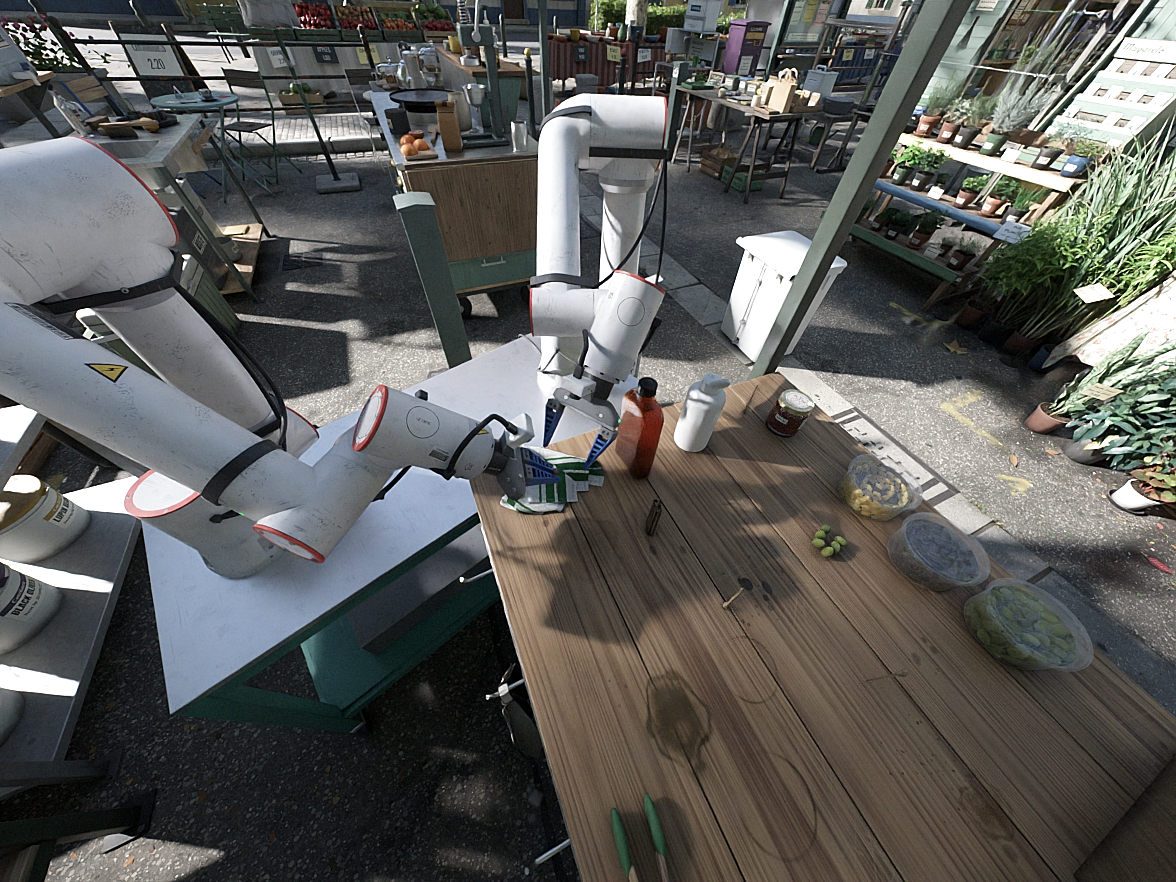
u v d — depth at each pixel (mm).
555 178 669
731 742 483
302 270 2864
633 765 465
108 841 976
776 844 427
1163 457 1582
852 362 2388
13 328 341
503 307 2644
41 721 1006
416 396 460
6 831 775
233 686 649
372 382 2109
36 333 349
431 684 1219
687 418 725
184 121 2475
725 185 4506
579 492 712
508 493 519
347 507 445
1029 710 518
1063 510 1736
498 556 627
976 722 507
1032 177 2464
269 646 654
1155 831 416
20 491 1222
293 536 400
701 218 3822
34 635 1127
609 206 806
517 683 568
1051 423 1974
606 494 712
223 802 1032
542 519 674
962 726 503
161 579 718
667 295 2831
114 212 414
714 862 416
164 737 1114
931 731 499
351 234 3289
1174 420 1634
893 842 432
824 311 2767
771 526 685
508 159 1875
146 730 1122
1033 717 513
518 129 1856
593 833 427
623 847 404
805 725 498
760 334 2212
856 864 420
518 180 1937
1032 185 3600
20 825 796
